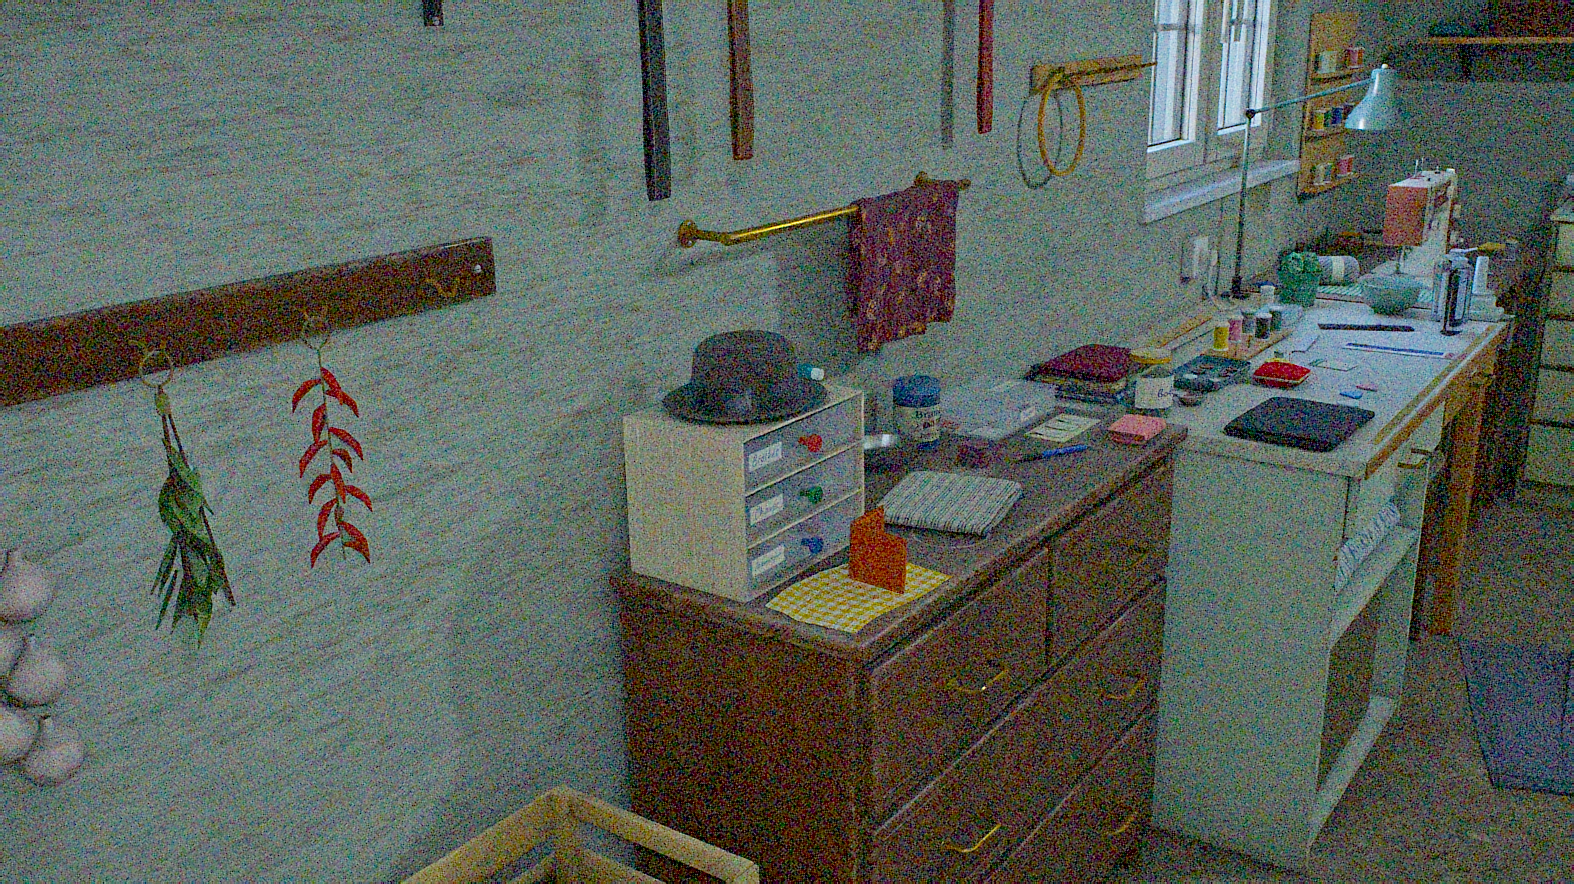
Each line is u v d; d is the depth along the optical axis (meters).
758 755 1.646
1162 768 2.533
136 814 1.256
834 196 2.002
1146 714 2.317
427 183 1.409
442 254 1.413
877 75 2.043
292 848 1.404
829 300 2.034
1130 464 2.063
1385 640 2.878
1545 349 3.981
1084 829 2.160
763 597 1.625
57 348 1.112
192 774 1.297
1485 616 3.406
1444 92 4.324
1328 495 2.228
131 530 1.209
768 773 1.644
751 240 1.733
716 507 1.597
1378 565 2.611
